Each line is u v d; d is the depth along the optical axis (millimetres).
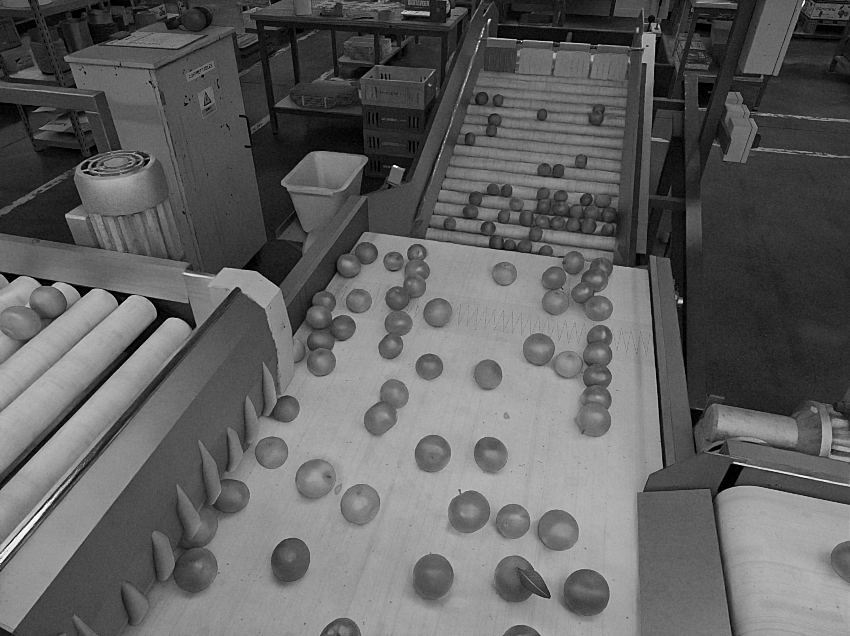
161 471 714
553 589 850
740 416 964
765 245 3314
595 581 807
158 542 716
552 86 2908
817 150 4386
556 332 1308
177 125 2253
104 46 2240
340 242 1501
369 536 916
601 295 1419
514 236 2371
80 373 874
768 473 878
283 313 971
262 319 914
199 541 872
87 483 637
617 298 1409
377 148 3873
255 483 993
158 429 715
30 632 553
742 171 4093
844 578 764
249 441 943
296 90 4566
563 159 2589
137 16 4789
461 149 2680
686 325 1969
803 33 7067
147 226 999
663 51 3610
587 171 2527
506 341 1284
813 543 820
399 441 1064
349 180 1747
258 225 2988
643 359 1238
